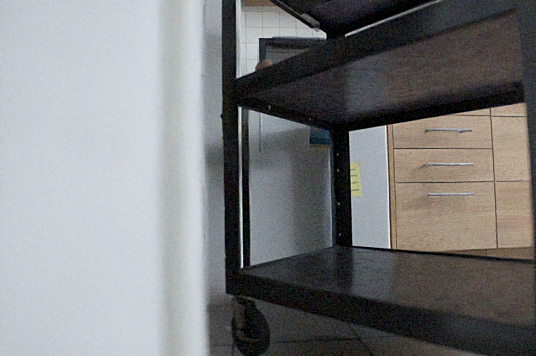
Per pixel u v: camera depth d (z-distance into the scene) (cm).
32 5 7.4
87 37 10.1
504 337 41.4
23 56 7.1
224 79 80.7
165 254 18.4
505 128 135.0
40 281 7.7
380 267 82.2
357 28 117.5
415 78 76.5
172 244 18.4
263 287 70.7
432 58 65.3
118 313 12.3
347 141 120.6
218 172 116.3
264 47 144.7
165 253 18.4
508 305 50.4
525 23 40.2
